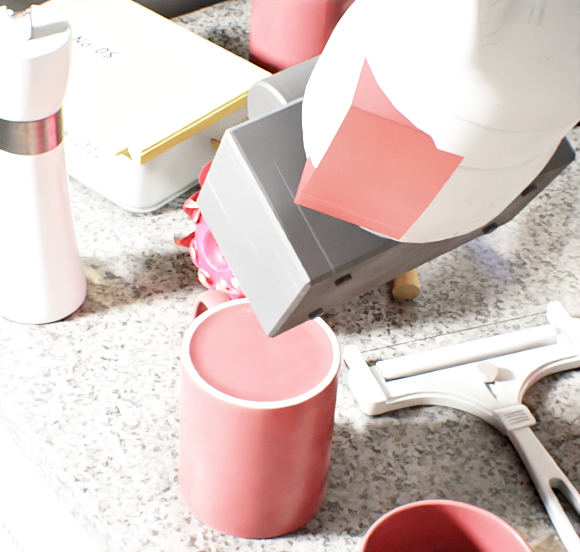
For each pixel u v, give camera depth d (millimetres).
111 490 766
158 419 808
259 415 687
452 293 908
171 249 924
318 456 728
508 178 403
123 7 1025
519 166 397
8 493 871
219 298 759
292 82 477
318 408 701
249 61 1061
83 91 939
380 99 380
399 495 775
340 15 1006
